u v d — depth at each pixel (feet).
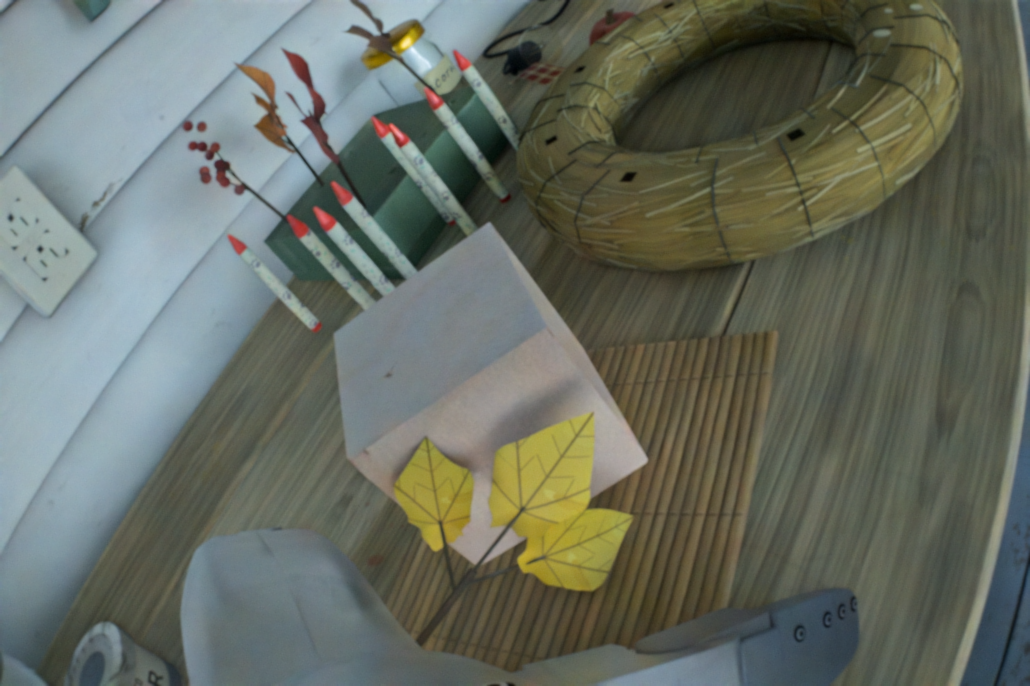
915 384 0.881
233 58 2.121
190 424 1.987
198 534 1.584
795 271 1.140
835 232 1.143
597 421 0.975
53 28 1.672
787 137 1.107
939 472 0.782
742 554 0.875
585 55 1.760
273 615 0.339
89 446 1.904
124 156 1.900
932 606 0.681
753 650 0.408
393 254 1.619
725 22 1.633
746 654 0.406
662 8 1.731
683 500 0.969
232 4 2.109
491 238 1.075
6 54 1.579
